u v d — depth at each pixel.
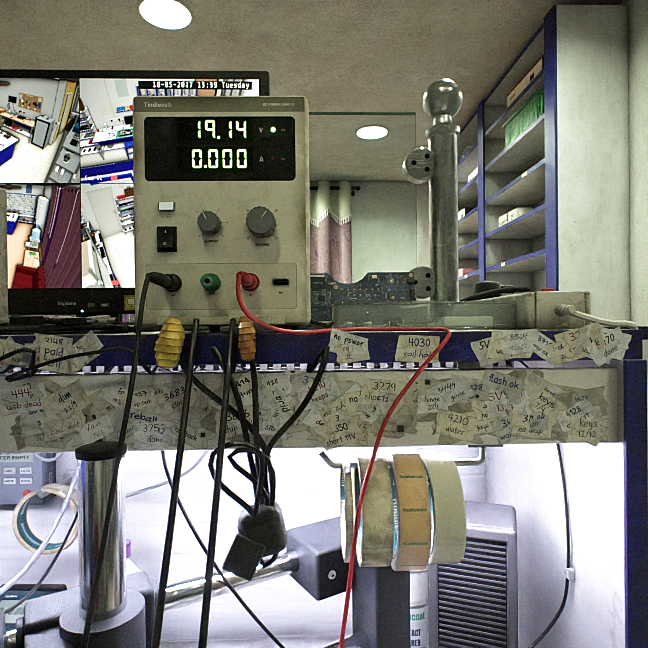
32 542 0.645
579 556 0.472
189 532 0.711
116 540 0.352
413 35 2.335
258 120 0.403
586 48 2.047
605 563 0.430
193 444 0.398
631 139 2.041
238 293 0.340
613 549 0.418
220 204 0.403
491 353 0.397
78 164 0.645
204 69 2.624
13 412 0.392
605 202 2.052
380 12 2.161
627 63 2.053
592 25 2.047
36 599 0.376
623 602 0.405
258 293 0.404
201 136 0.402
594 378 0.409
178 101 0.402
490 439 0.406
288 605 0.716
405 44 2.409
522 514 0.600
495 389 0.405
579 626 0.473
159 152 0.402
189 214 0.403
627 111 2.054
